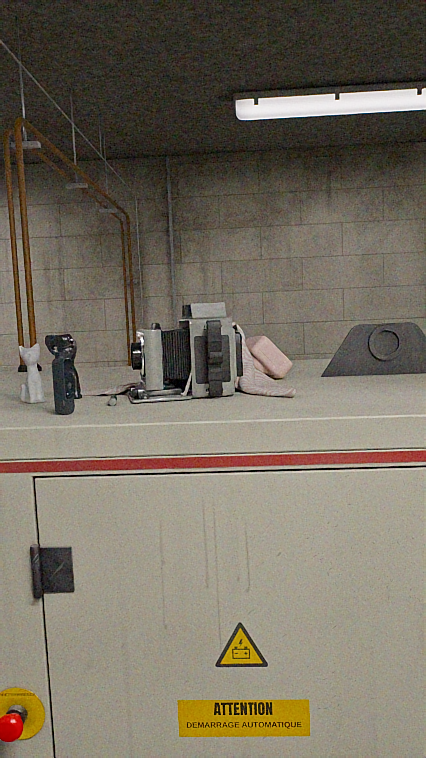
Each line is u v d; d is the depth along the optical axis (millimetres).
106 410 981
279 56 2259
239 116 2653
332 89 2556
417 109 2653
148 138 3204
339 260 3584
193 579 865
